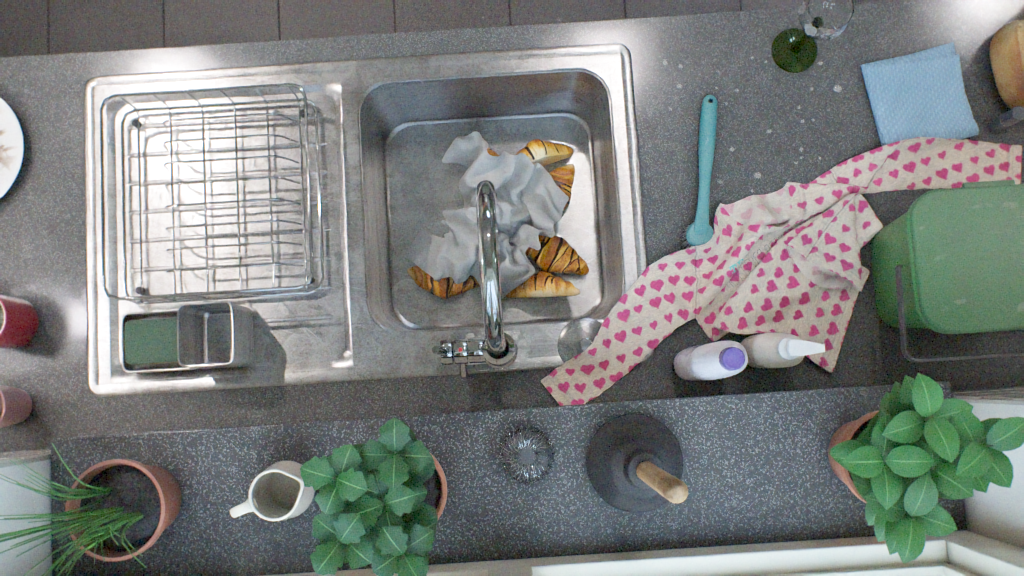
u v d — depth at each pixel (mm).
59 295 1409
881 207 1419
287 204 1425
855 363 1394
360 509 989
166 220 1425
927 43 1446
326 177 1431
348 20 2397
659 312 1398
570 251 1564
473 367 1392
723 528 1203
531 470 1181
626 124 1431
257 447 1216
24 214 1423
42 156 1432
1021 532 1077
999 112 1434
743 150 1429
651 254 1413
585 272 1574
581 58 1443
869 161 1413
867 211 1404
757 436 1216
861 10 1452
